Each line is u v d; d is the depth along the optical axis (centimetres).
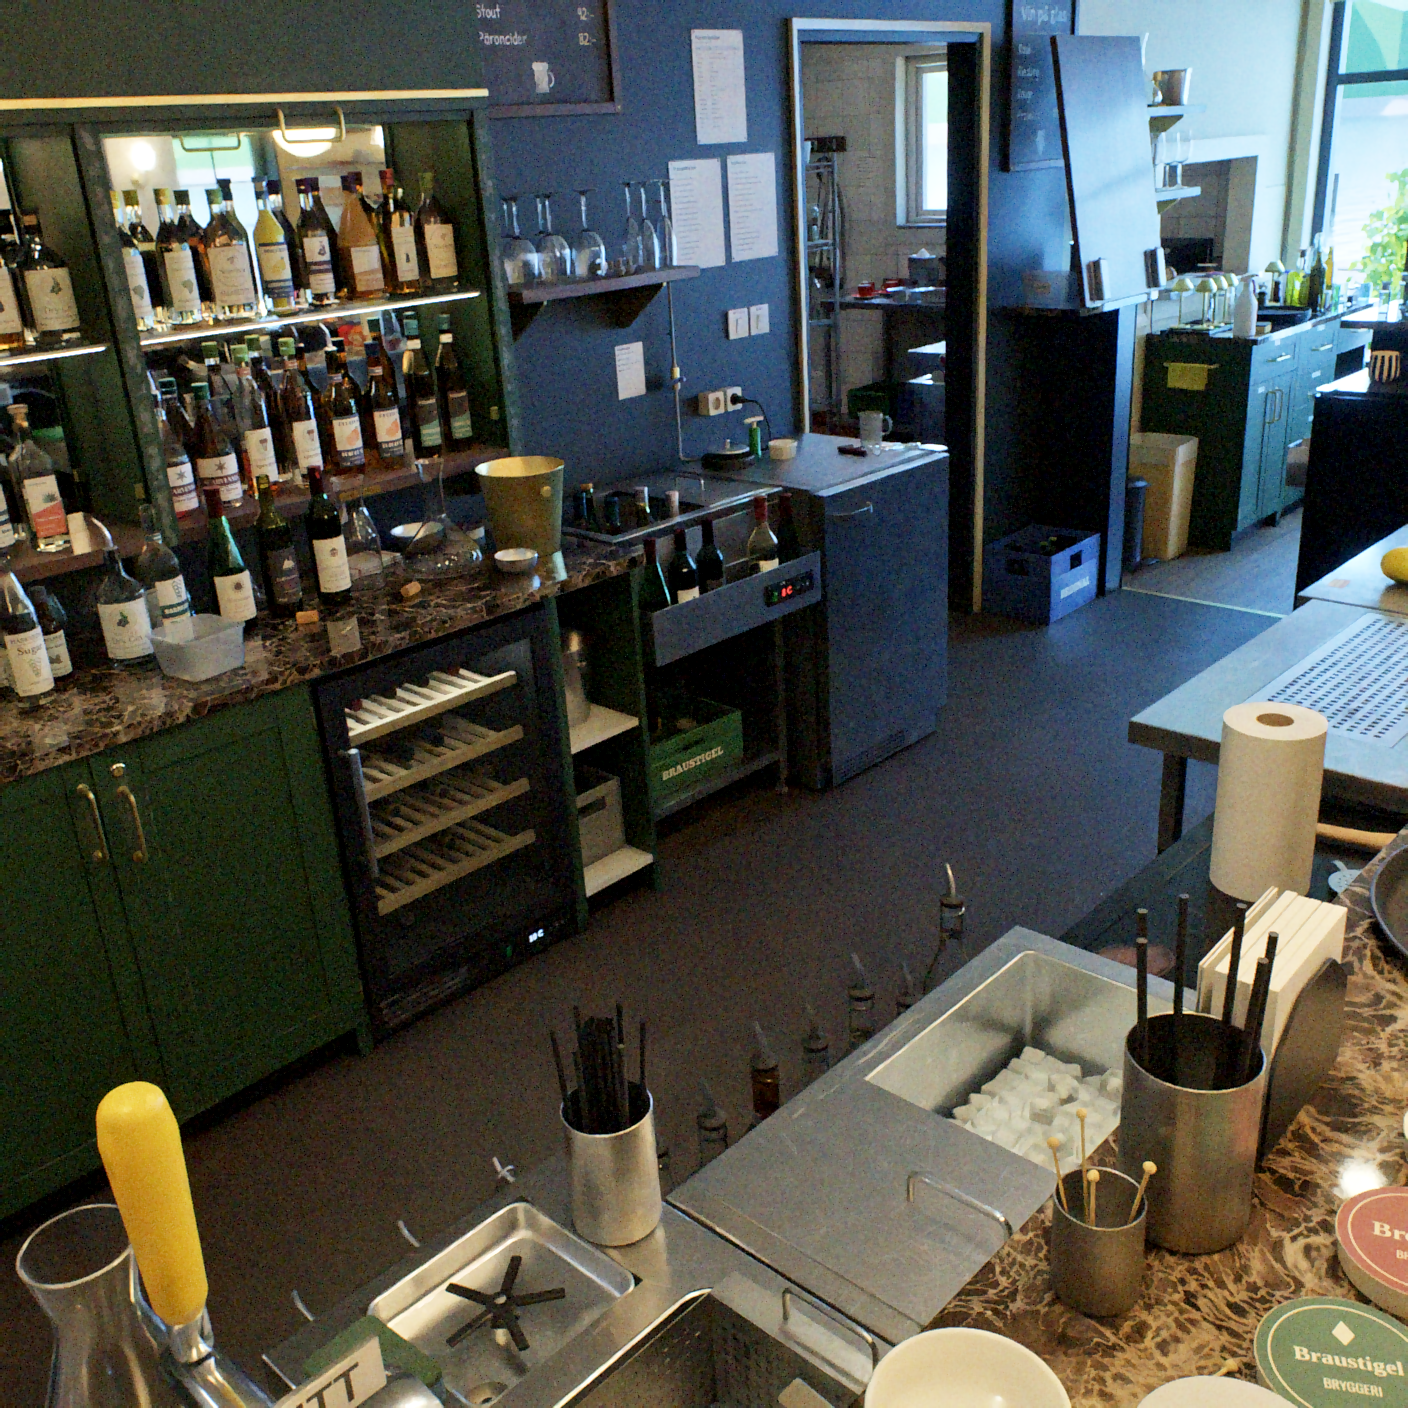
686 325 407.4
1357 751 206.1
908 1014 151.4
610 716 349.1
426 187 324.4
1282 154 673.4
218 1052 275.7
